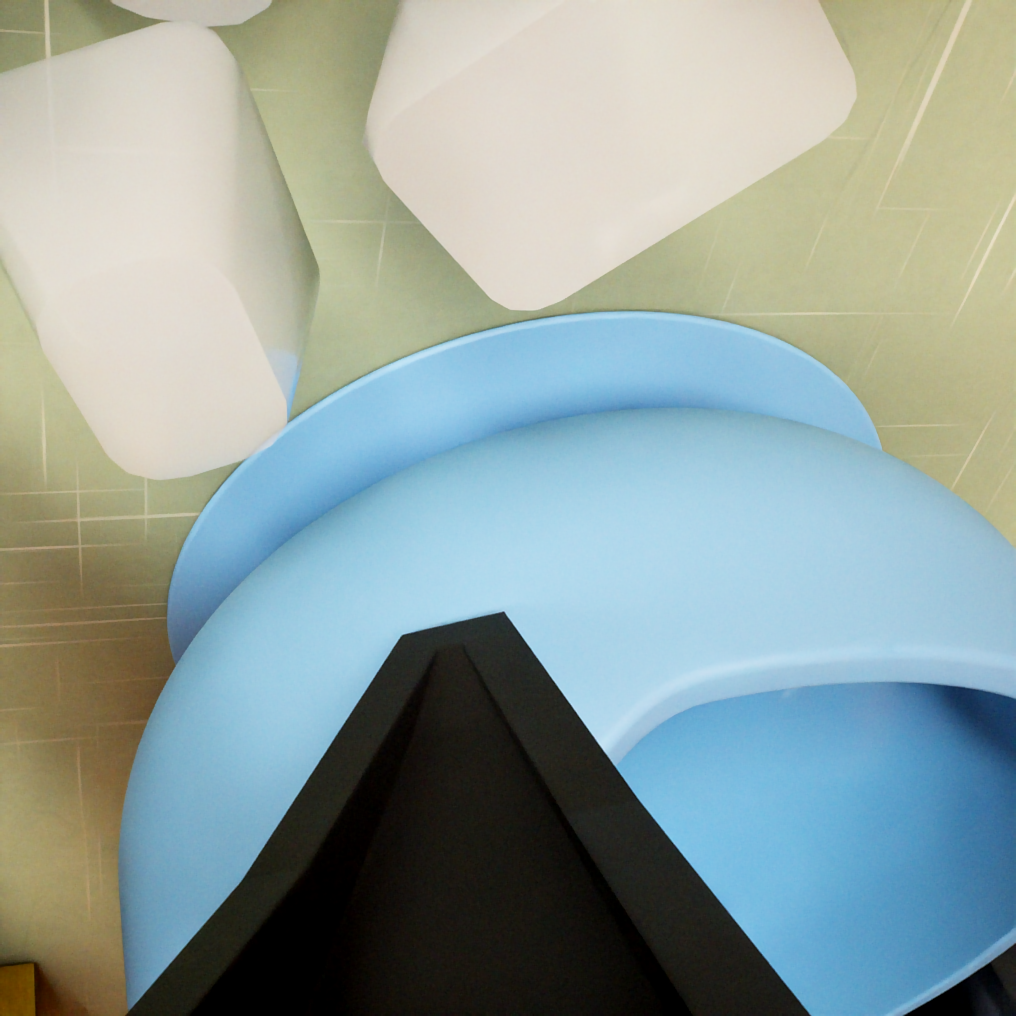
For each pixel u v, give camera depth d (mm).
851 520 153
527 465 157
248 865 145
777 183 173
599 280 178
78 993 283
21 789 230
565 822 110
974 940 211
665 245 176
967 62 166
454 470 161
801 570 146
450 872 116
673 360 188
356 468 189
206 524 192
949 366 204
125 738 226
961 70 167
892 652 143
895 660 143
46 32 140
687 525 148
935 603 149
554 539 148
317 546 162
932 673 146
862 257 185
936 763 220
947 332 199
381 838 121
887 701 222
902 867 224
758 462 157
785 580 145
